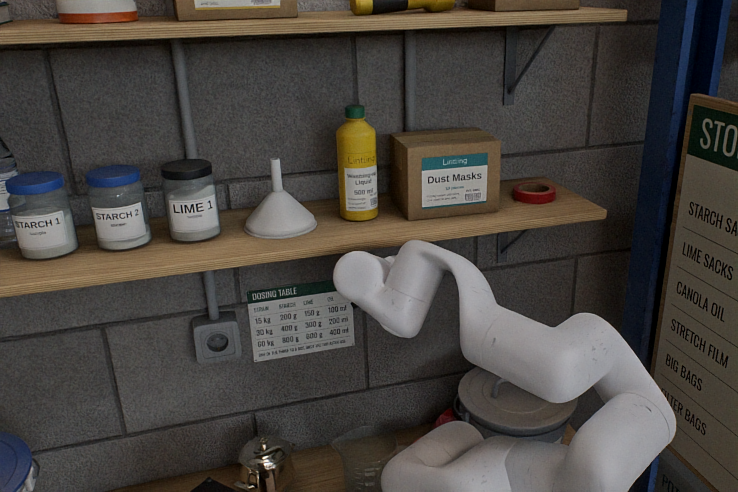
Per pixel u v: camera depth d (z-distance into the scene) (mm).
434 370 1532
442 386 1555
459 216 1199
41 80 1084
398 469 954
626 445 774
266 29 934
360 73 1238
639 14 1370
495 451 918
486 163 1178
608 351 838
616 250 1569
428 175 1156
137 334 1285
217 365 1360
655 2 1371
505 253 1469
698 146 1112
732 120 1035
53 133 1117
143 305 1269
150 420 1358
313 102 1231
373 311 973
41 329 1226
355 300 984
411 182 1152
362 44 1221
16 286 954
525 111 1369
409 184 1153
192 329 1316
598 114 1424
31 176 1027
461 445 1004
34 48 1065
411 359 1501
